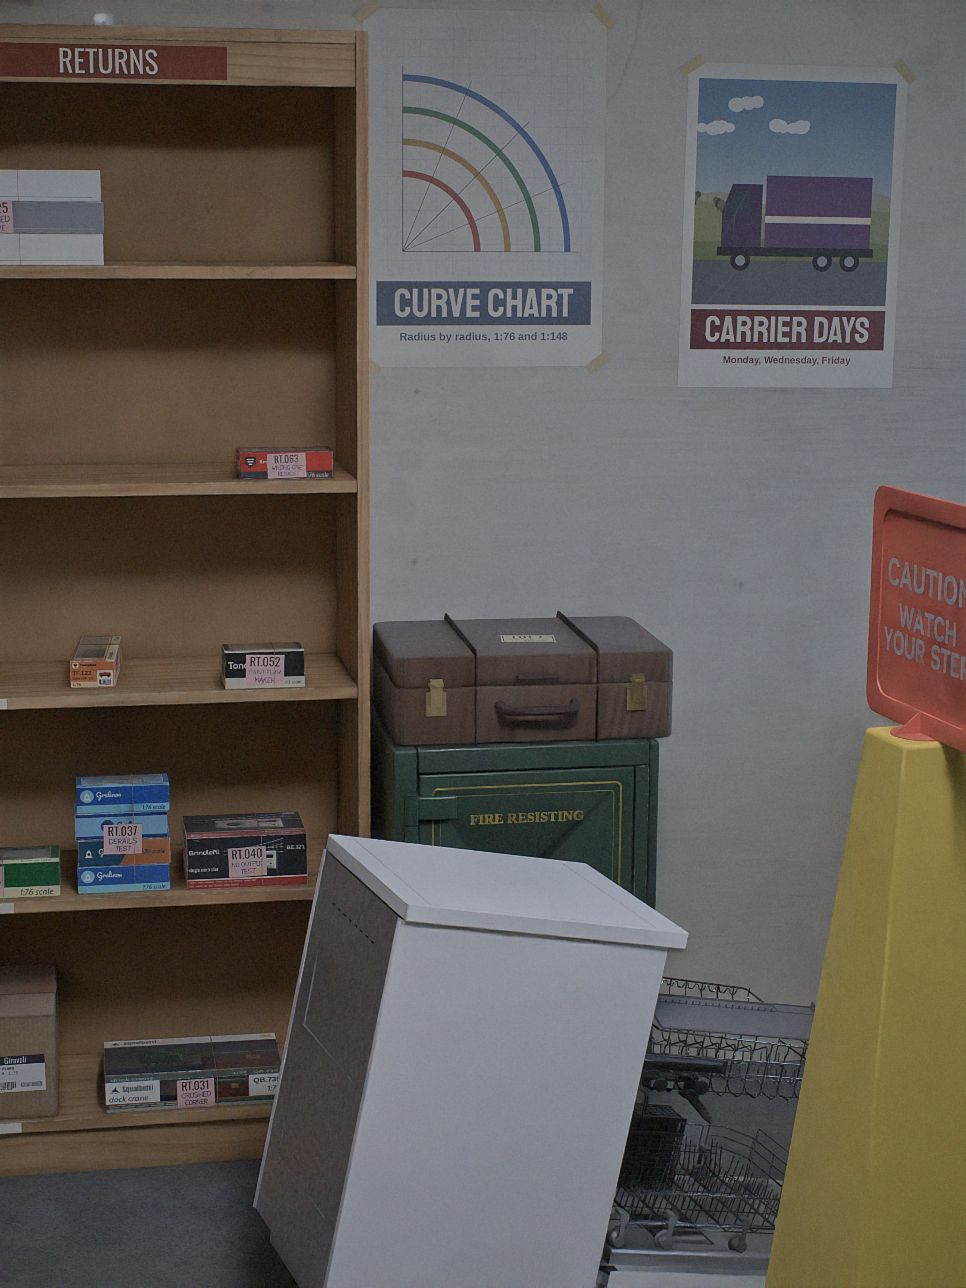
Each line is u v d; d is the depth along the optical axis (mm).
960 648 2311
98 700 3595
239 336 3811
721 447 4009
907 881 2361
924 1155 2397
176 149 3733
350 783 3804
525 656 3603
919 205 3988
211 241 3772
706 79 3875
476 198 3844
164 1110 3758
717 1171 3772
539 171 3854
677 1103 4058
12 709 3863
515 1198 3029
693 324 3955
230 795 3962
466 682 3594
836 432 4042
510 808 3626
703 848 4150
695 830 4141
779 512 4052
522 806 3629
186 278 3493
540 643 3697
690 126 3886
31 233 3525
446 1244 3004
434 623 3868
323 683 3691
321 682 3698
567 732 3638
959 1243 2419
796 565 4077
